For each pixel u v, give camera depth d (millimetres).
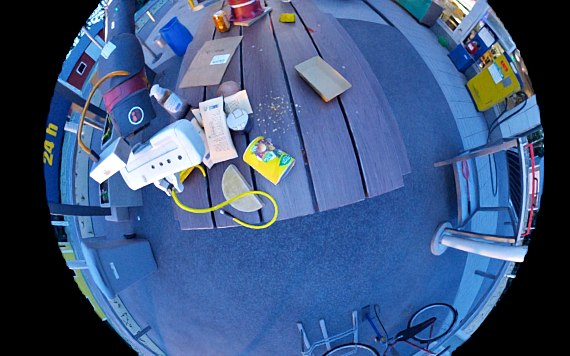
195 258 991
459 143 1152
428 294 827
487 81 745
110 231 965
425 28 1643
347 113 428
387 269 957
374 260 982
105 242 474
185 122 197
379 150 408
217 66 465
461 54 1117
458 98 1279
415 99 1240
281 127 422
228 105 380
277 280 969
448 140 1158
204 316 845
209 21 557
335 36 497
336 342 773
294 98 438
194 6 1606
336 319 865
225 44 492
